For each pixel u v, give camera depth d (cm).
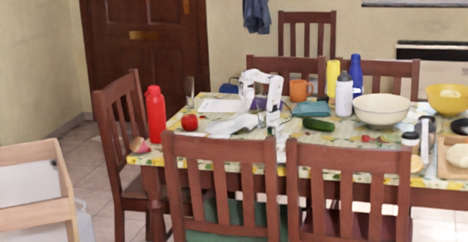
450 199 226.3
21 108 449.9
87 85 522.5
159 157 248.7
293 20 452.1
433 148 247.0
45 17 471.6
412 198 230.0
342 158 208.7
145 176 254.7
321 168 212.7
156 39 491.8
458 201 225.7
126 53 503.9
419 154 241.9
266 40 468.5
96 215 370.4
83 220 310.8
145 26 491.2
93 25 503.1
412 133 233.3
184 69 494.6
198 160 244.4
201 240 246.2
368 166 207.5
